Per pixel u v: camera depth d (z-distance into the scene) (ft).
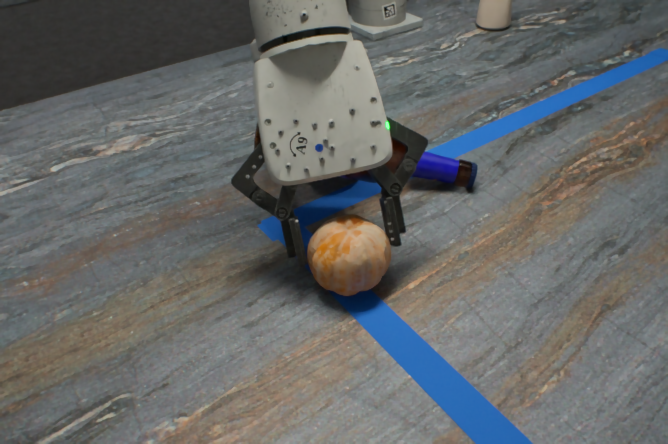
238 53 2.901
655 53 2.774
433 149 2.124
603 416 1.240
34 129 2.320
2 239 1.768
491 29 3.057
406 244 1.704
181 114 2.393
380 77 2.634
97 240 1.753
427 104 2.411
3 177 2.044
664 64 2.673
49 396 1.314
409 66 2.724
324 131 1.412
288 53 1.386
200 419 1.258
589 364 1.348
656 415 1.239
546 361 1.358
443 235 1.733
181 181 1.997
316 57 1.388
